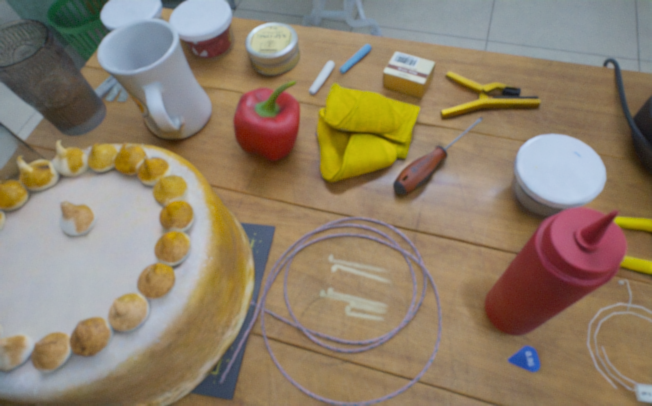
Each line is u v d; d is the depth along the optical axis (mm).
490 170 484
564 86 538
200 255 345
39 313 328
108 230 363
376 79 567
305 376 390
